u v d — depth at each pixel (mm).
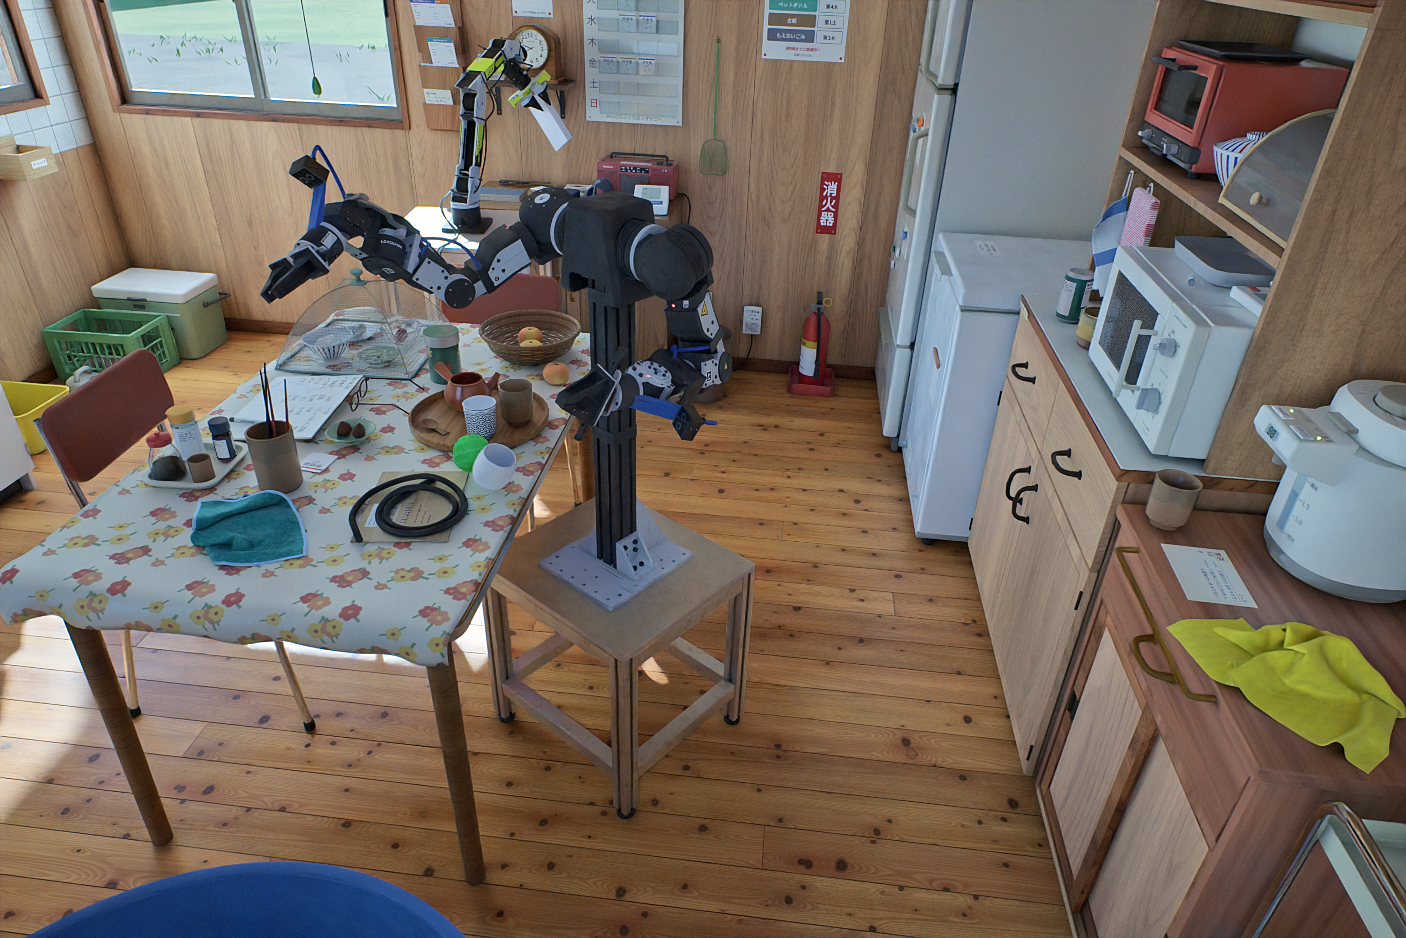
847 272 3671
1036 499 2076
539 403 2044
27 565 1477
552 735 2129
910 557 2792
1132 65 2615
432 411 1994
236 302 4051
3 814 1892
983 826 1952
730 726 2172
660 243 1441
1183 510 1489
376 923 959
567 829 1909
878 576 2703
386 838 1875
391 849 1853
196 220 3868
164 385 2075
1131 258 1776
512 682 2081
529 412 1936
